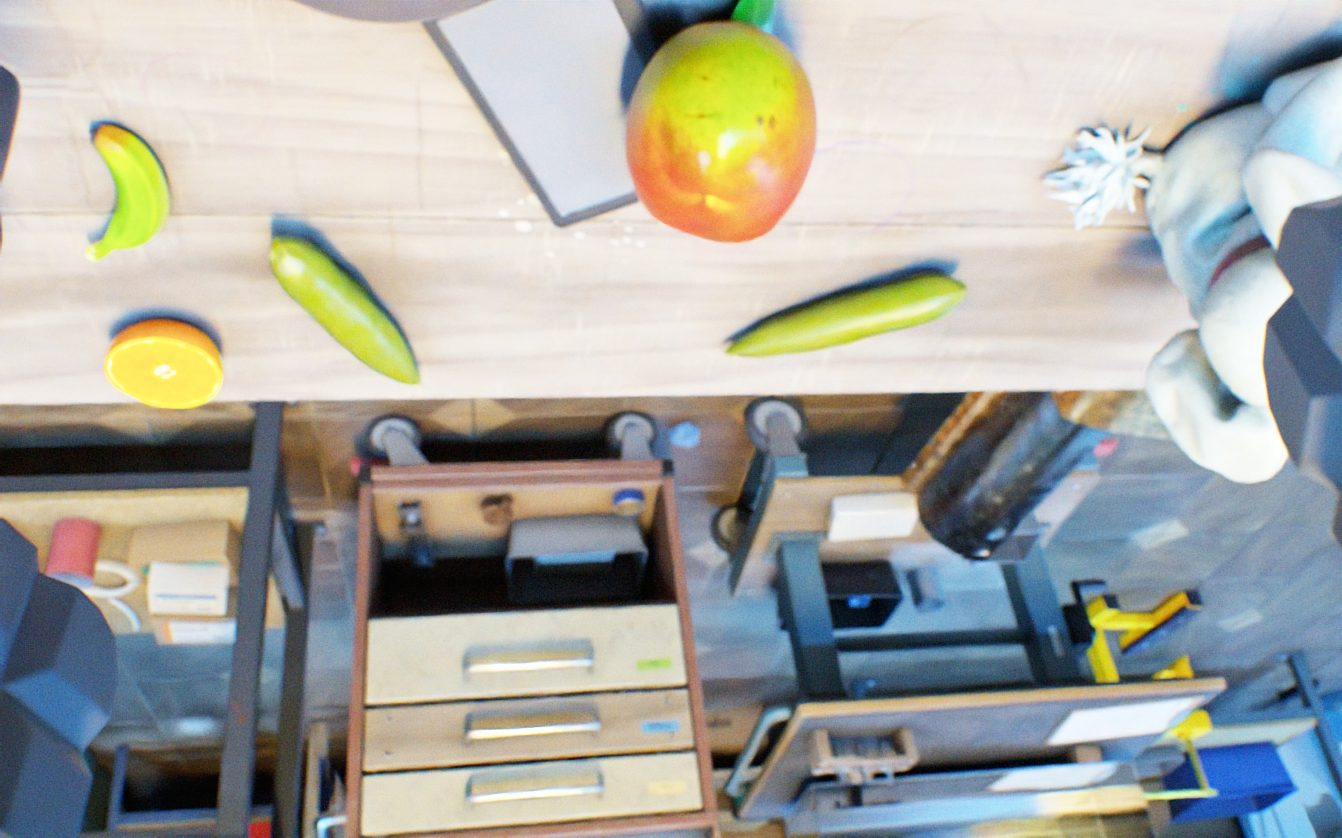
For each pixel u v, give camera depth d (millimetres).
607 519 2241
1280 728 3754
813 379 924
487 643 1918
